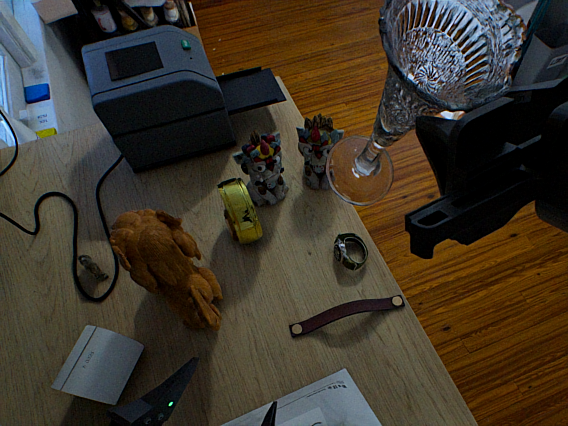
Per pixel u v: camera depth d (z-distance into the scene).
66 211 0.714
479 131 0.141
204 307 0.467
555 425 1.396
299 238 0.692
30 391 0.570
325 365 0.590
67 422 0.551
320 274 0.660
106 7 1.803
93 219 0.707
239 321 0.621
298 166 0.766
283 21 2.465
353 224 0.706
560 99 0.171
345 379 0.556
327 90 2.180
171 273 0.500
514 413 1.414
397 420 0.556
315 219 0.710
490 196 0.148
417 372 0.587
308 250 0.681
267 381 0.579
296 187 0.743
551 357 1.507
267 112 0.833
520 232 1.765
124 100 0.614
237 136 0.801
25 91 1.280
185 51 0.663
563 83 0.167
